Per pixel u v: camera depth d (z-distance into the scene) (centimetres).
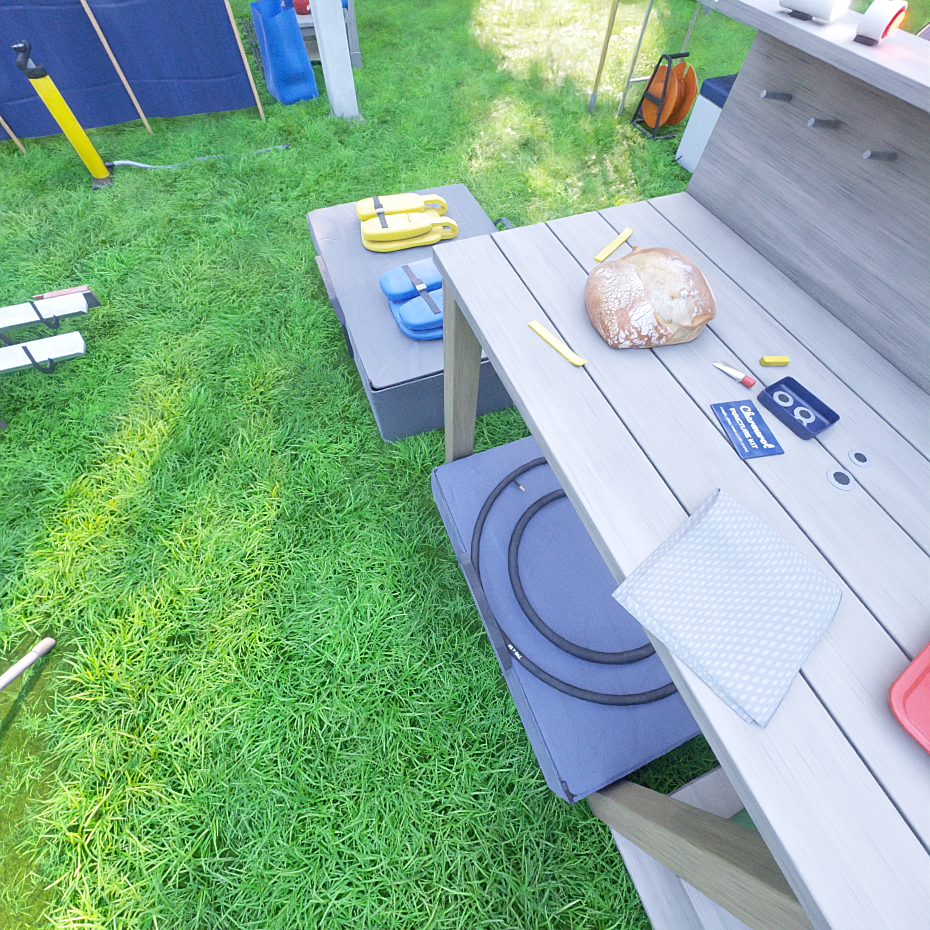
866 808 38.7
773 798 38.9
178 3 233.5
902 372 65.8
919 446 59.1
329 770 107.1
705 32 388.2
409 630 123.8
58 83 240.6
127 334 179.1
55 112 215.2
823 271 71.6
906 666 44.8
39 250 203.7
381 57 337.6
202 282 196.2
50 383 167.9
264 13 278.6
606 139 279.3
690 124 252.4
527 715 101.6
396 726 113.0
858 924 34.9
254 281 193.4
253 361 173.9
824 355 67.5
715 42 371.5
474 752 109.2
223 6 239.2
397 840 101.0
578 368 65.0
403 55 347.6
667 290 61.2
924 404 62.9
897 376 65.6
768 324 70.9
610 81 325.3
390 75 320.8
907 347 64.3
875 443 59.2
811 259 72.7
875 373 65.8
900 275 62.5
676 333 64.5
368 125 277.6
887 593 48.6
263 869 96.3
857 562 50.4
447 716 113.6
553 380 63.7
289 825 101.2
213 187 240.7
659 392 63.0
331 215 176.7
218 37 247.3
